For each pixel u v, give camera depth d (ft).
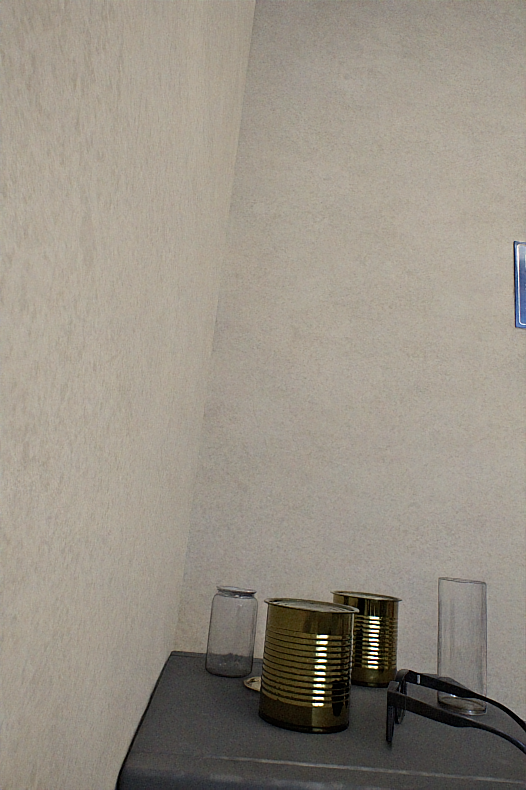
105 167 0.703
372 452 3.718
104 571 0.984
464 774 1.635
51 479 0.627
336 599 2.770
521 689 3.416
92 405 0.771
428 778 1.579
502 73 4.596
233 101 3.137
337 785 1.480
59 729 0.790
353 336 3.916
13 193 0.447
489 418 3.838
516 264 4.141
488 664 3.438
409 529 3.609
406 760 1.701
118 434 0.972
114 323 0.848
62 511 0.684
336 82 4.450
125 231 0.852
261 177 4.182
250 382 3.777
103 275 0.752
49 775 0.763
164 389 1.529
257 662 2.872
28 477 0.553
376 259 4.081
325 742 1.787
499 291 4.089
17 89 0.433
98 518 0.888
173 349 1.631
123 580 1.200
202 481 3.589
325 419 3.751
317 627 1.940
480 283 4.094
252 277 3.972
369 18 4.637
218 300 3.909
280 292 3.959
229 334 3.852
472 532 3.634
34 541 0.592
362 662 2.599
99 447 0.841
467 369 3.917
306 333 3.896
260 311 3.912
